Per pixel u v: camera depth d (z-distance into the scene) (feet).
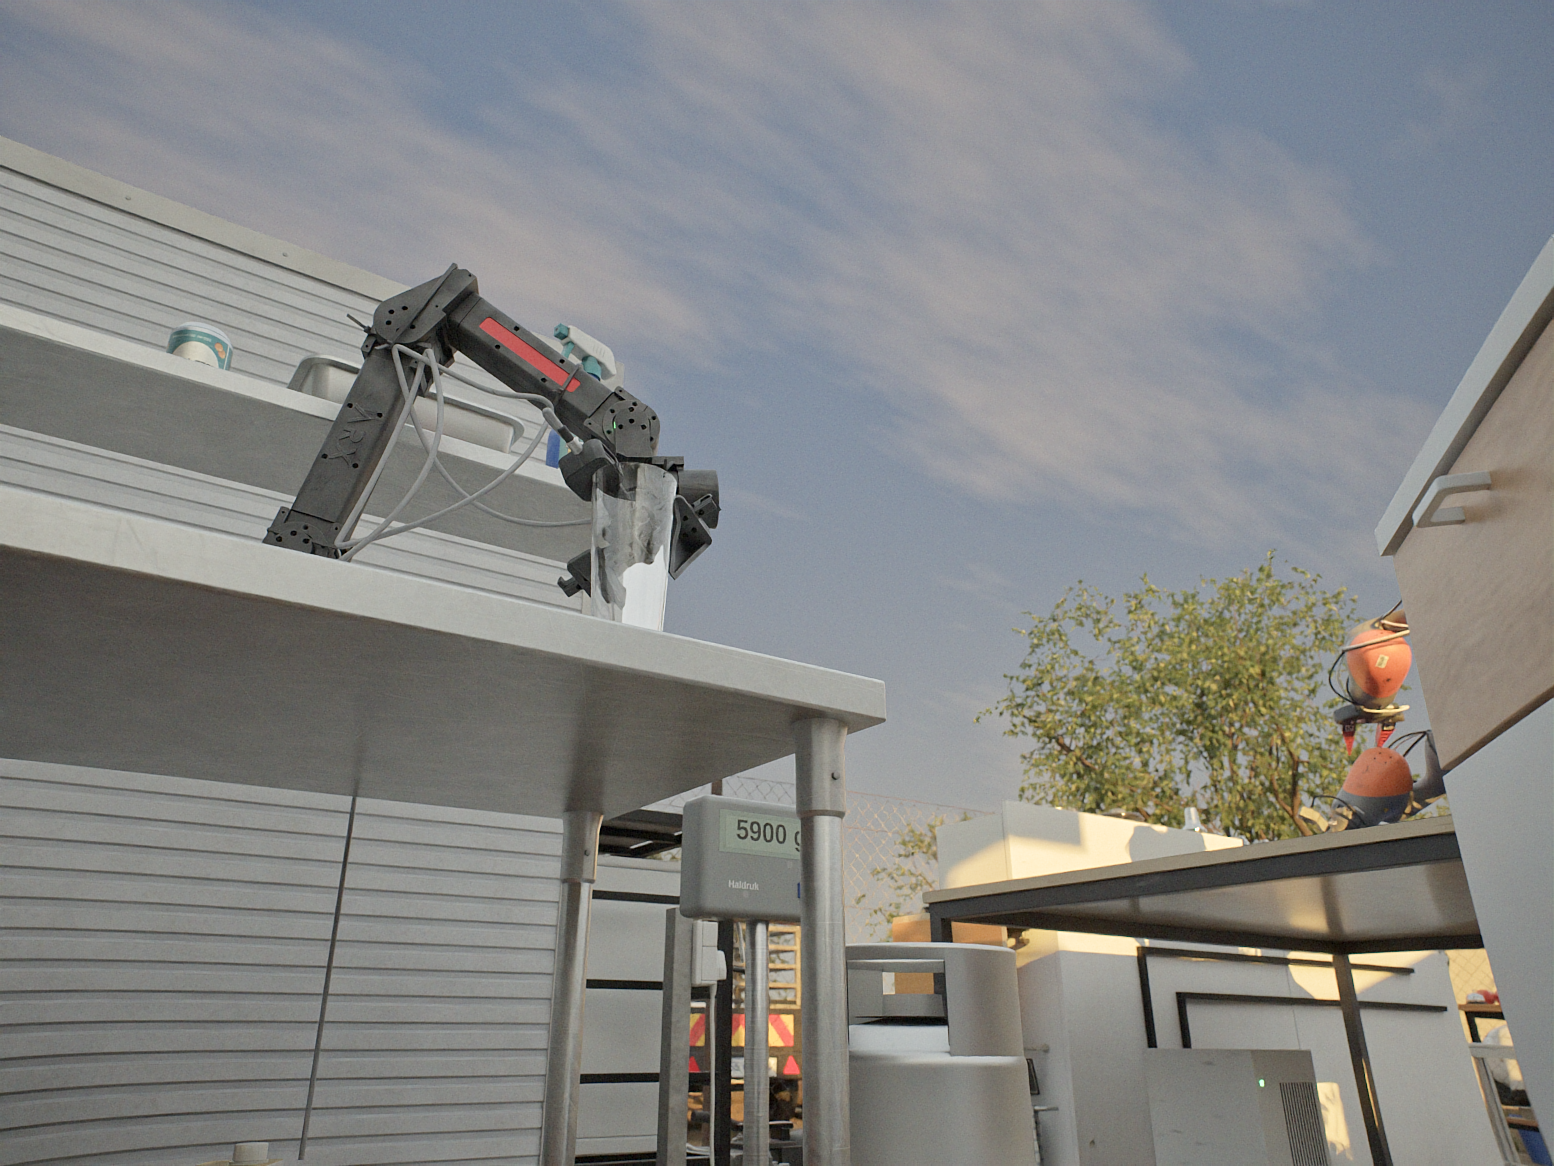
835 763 3.182
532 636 2.679
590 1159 6.966
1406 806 8.556
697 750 3.569
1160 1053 7.927
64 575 2.234
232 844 5.074
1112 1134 10.281
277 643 2.607
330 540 3.406
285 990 5.013
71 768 4.819
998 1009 3.683
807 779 3.164
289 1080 4.918
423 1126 5.159
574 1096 4.153
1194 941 10.033
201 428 3.973
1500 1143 16.550
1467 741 2.210
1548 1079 2.053
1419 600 2.404
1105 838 11.726
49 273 5.412
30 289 5.342
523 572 6.332
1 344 3.512
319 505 3.449
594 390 3.752
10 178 5.453
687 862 4.777
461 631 2.581
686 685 2.913
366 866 5.373
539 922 5.758
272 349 5.912
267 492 5.660
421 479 3.358
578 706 3.097
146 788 4.952
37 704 3.078
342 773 3.859
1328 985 12.865
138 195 5.755
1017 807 11.131
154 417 3.905
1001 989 3.725
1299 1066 7.626
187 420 3.923
